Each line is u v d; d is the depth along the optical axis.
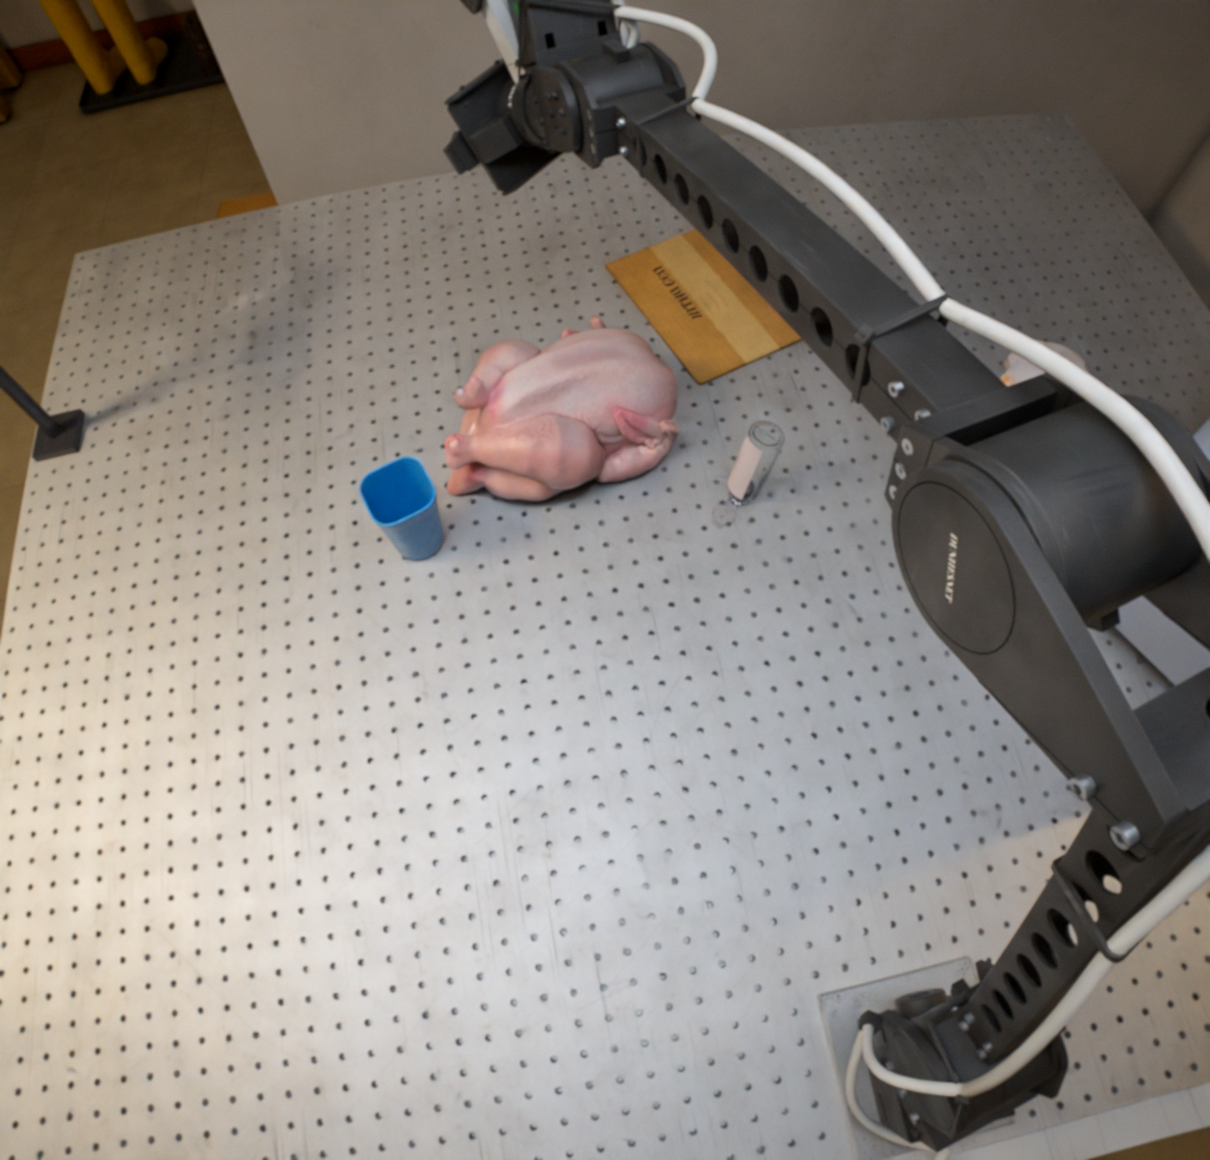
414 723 0.731
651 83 0.458
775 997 0.623
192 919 0.658
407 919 0.658
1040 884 0.649
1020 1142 0.567
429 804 0.705
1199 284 1.339
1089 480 0.222
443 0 0.886
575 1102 0.593
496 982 0.635
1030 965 0.393
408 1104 0.594
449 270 0.970
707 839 0.680
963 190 1.017
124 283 0.994
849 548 0.792
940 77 1.088
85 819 0.697
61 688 0.753
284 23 0.870
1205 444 0.537
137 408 0.900
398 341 0.923
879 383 0.299
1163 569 0.232
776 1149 0.573
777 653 0.749
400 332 0.929
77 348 0.948
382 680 0.749
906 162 1.042
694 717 0.726
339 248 0.997
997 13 1.002
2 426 1.793
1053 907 0.301
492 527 0.814
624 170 1.041
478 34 0.935
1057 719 0.221
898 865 0.663
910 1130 0.512
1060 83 1.118
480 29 0.930
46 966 0.640
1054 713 0.221
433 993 0.632
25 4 2.313
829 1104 0.585
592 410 0.755
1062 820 0.671
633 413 0.761
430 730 0.728
